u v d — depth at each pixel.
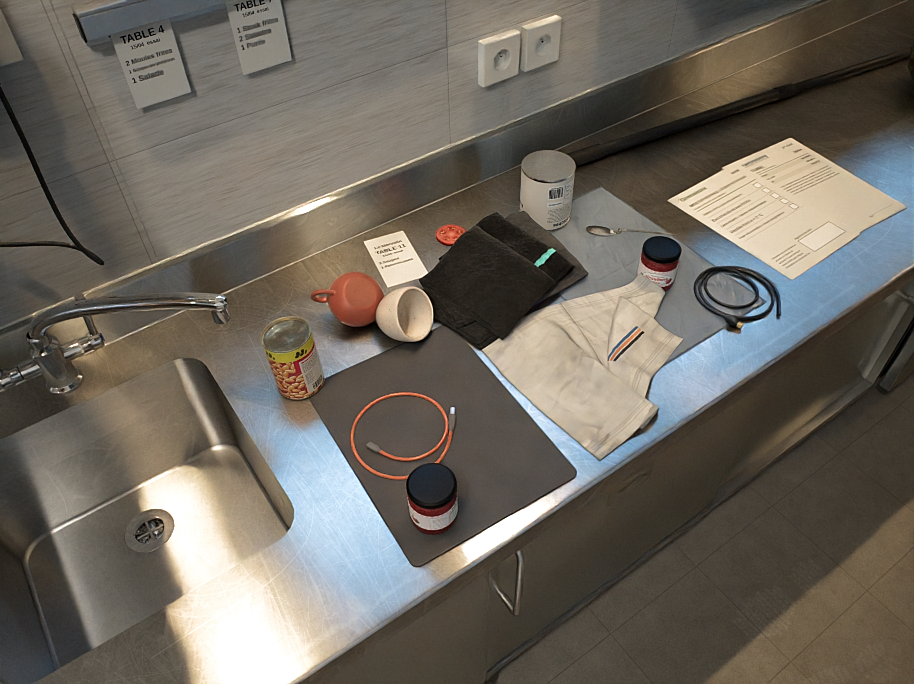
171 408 1.275
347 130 1.287
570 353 1.178
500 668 1.591
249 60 1.093
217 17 1.041
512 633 1.500
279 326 1.113
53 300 1.155
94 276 1.172
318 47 1.160
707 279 1.314
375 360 1.201
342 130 1.281
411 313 1.250
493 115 1.469
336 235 1.392
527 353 1.206
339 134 1.283
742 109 1.690
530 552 1.273
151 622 0.914
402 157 1.397
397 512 1.011
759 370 1.178
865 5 2.003
